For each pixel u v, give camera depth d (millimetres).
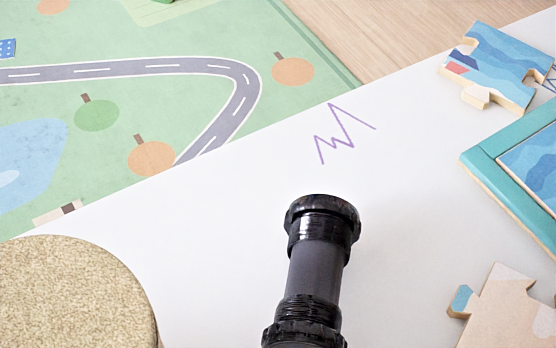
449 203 454
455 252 432
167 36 1385
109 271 253
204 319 398
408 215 447
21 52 1345
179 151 1212
